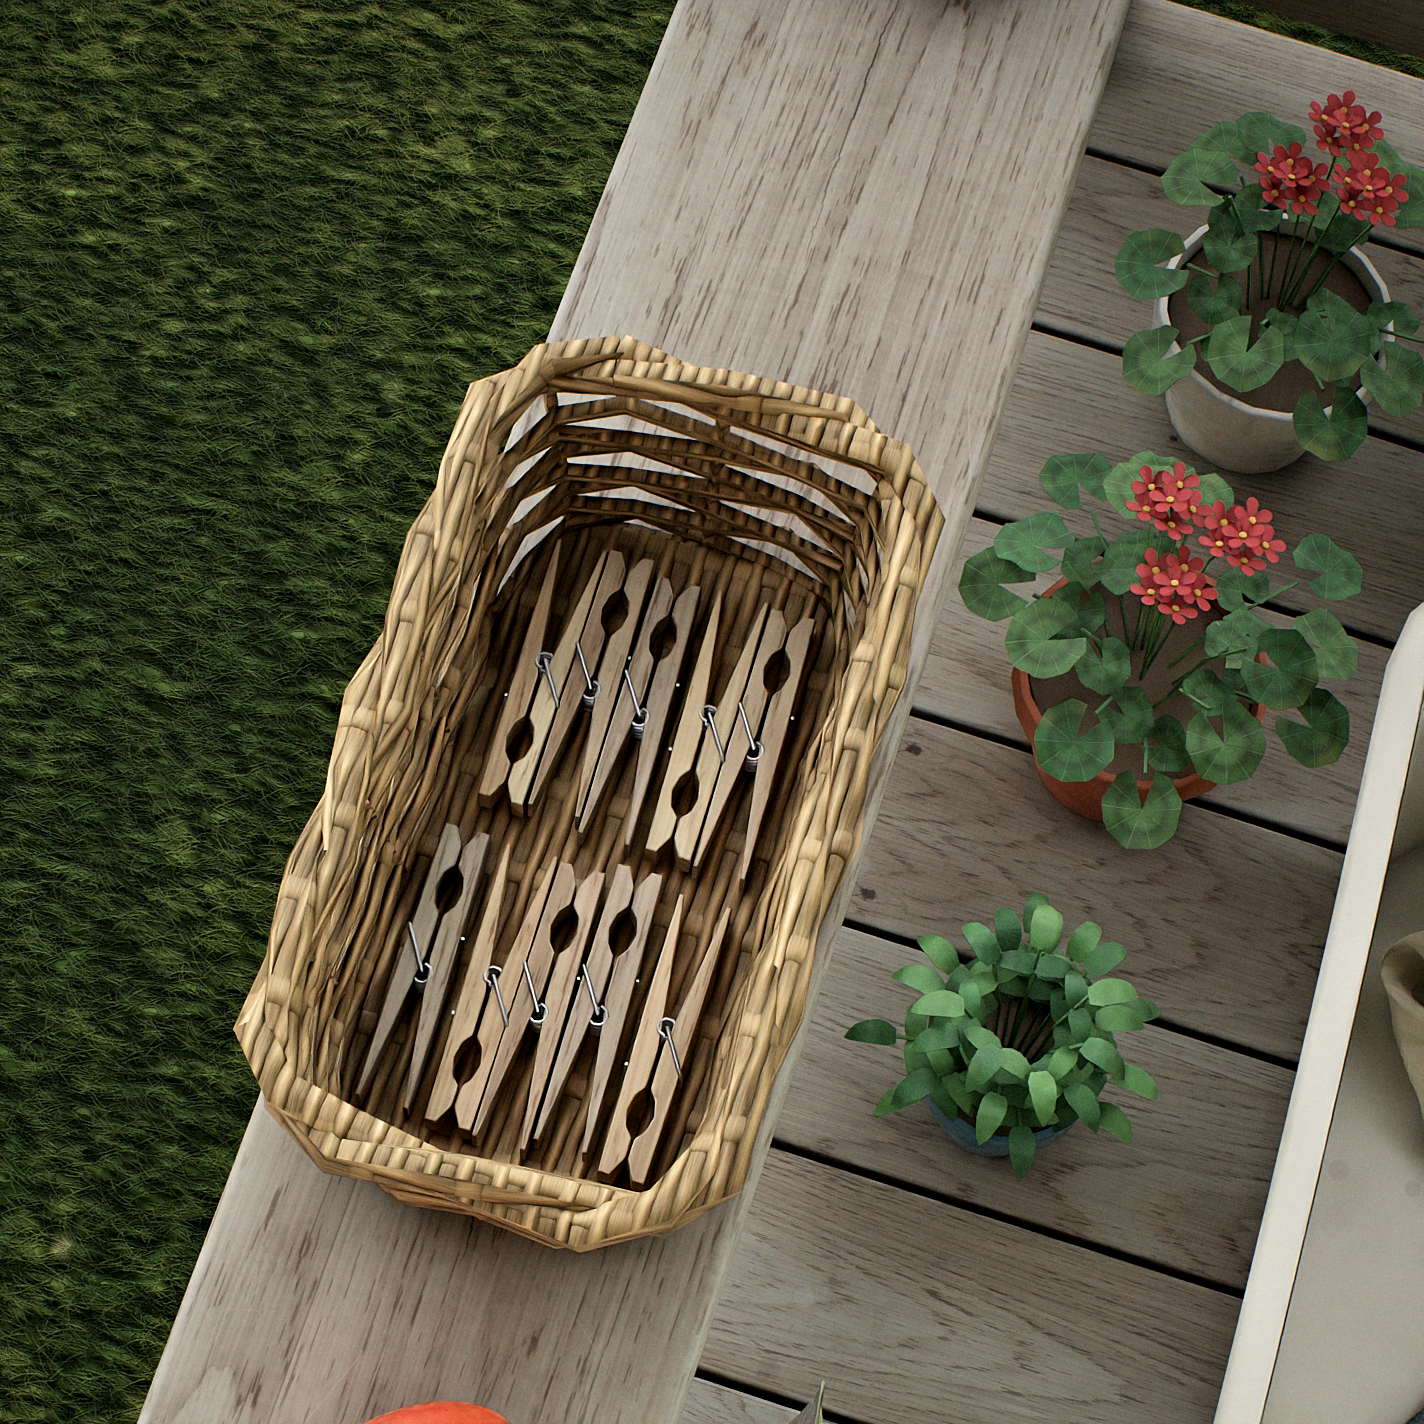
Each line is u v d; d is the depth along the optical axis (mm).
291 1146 891
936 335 962
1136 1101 1861
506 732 906
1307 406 1814
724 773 900
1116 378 2005
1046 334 2016
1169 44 2082
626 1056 887
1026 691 1816
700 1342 874
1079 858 1908
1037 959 1710
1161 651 1836
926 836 1914
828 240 973
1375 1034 1865
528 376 868
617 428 955
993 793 1922
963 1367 1817
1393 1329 1811
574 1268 878
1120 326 2016
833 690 918
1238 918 1893
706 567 931
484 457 866
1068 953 1752
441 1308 876
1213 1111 1858
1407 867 1896
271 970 819
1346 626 1951
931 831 1915
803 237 974
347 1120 807
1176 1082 1864
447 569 855
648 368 869
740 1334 1827
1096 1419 1806
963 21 997
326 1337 874
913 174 980
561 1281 877
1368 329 1774
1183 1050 1870
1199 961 1886
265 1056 811
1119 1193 1845
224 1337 875
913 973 1727
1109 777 1799
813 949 818
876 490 875
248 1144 892
